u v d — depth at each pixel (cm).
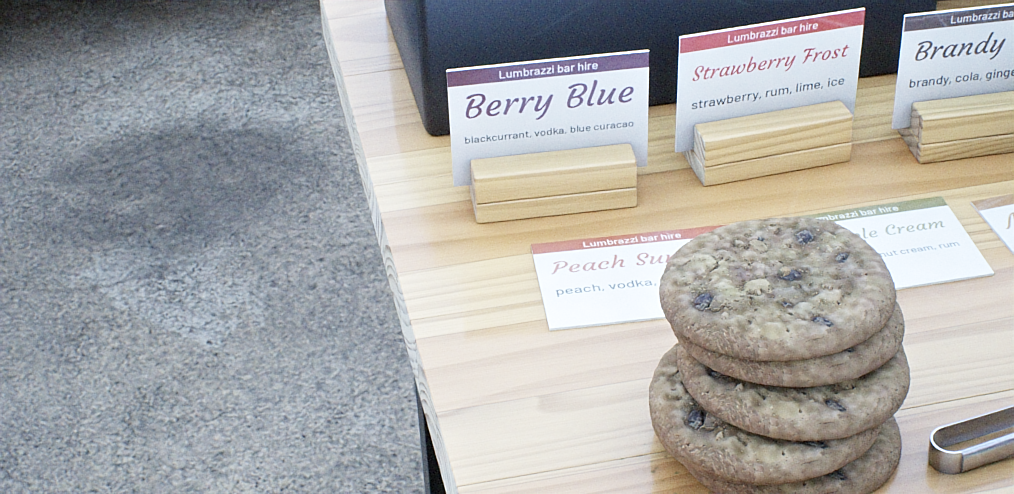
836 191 83.7
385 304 207.6
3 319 207.6
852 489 66.7
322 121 240.5
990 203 82.3
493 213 82.3
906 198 83.0
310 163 232.1
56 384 197.7
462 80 79.8
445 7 84.9
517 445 70.3
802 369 64.2
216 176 230.5
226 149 235.6
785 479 64.4
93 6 269.9
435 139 88.5
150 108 244.9
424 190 84.9
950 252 79.3
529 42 86.8
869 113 89.1
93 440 190.0
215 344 202.6
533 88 80.6
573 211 82.8
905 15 82.2
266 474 185.0
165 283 212.3
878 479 67.2
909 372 66.6
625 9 86.9
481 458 69.7
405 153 87.5
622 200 82.8
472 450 70.1
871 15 89.9
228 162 233.0
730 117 84.5
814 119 84.1
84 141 238.7
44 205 226.6
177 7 268.5
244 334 203.9
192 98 246.6
